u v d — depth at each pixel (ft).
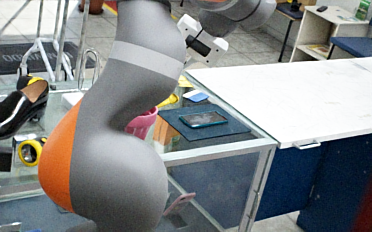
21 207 7.499
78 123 3.771
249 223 7.459
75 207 3.772
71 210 3.833
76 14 18.981
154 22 3.794
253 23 5.002
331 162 10.617
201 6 4.499
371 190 0.622
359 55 16.101
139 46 3.747
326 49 18.375
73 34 17.475
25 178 5.457
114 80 3.764
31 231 6.449
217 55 5.523
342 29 17.185
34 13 18.322
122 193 3.667
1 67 14.646
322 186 10.827
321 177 10.826
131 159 3.710
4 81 14.080
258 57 18.892
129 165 3.687
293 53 18.436
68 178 3.714
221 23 5.210
